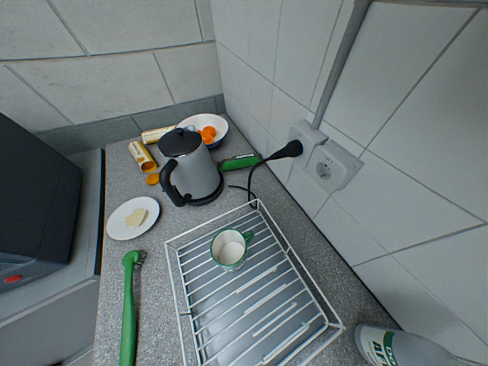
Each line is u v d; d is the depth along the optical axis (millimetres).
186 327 385
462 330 276
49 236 462
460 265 239
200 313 369
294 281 398
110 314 407
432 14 181
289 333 372
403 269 312
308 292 410
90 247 511
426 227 252
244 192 599
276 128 504
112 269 463
